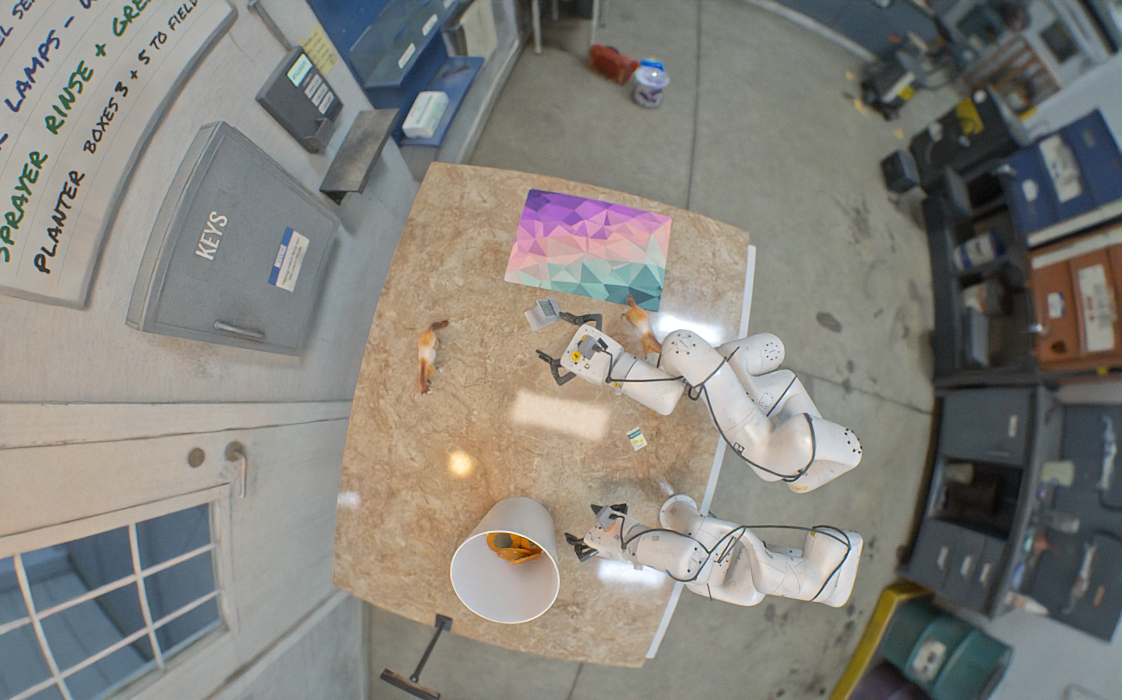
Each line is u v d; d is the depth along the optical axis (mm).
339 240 990
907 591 1483
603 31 1890
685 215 1021
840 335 1717
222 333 539
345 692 1263
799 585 447
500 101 1821
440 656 1564
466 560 752
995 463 1201
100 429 285
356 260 1121
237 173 456
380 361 982
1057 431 777
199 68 291
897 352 1713
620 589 933
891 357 1710
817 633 1567
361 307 1237
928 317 1736
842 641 1554
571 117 1811
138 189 289
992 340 1480
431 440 965
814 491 1647
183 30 206
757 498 1647
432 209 1019
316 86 587
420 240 1011
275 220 611
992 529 1113
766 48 1912
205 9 217
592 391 978
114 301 302
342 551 933
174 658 378
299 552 1005
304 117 607
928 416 1680
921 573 1352
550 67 1849
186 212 371
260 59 414
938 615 1141
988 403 1189
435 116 1059
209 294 482
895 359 1709
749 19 1948
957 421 1425
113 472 318
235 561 672
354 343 1245
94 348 272
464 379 979
